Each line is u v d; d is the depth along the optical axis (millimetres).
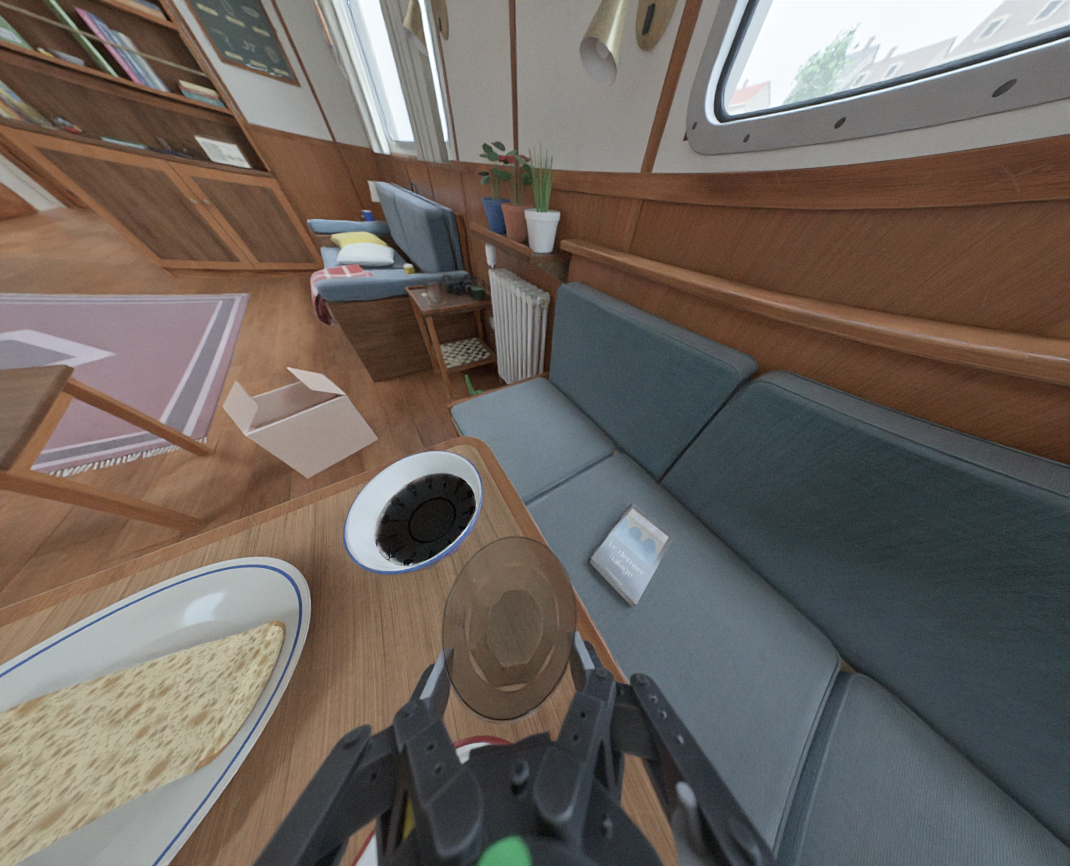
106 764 171
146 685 189
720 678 424
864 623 443
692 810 80
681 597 490
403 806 89
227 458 1195
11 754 177
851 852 353
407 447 1281
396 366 1664
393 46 1138
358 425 1191
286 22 2356
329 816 88
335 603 247
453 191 1449
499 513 315
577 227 776
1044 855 378
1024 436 333
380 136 2053
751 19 430
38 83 2155
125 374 1560
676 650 439
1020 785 405
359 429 1204
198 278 2629
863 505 384
